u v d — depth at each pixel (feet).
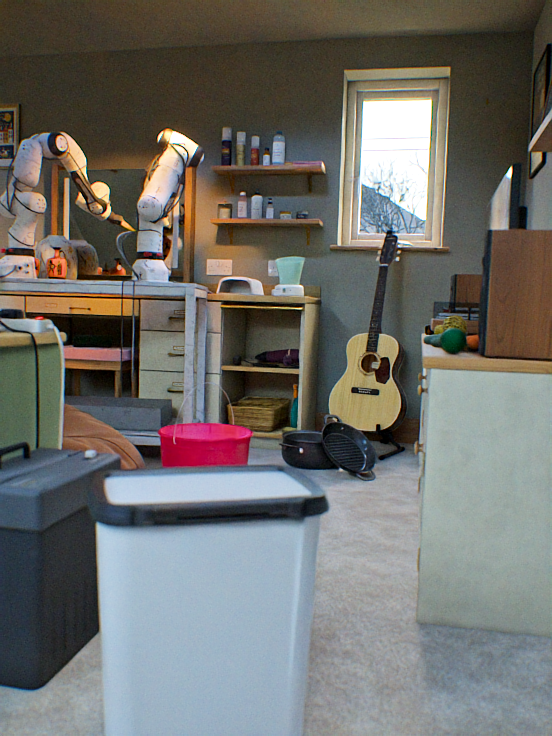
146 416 9.690
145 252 9.692
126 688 3.196
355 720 3.769
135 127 12.656
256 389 12.476
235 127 12.262
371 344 11.182
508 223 5.833
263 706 3.395
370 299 12.011
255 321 12.375
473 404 4.794
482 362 4.758
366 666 4.360
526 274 4.677
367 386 11.099
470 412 4.803
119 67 12.626
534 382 4.696
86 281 9.253
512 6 10.221
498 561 4.846
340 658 4.453
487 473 4.813
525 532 4.790
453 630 4.900
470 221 11.550
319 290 12.118
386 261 11.372
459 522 4.882
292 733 3.479
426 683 4.175
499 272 4.722
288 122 12.055
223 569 3.235
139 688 3.204
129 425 9.705
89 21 11.318
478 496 4.839
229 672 3.313
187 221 12.332
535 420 4.715
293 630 3.397
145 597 3.154
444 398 4.833
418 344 11.901
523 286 4.688
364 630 4.862
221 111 12.291
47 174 13.105
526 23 10.798
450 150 11.522
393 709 3.886
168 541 3.147
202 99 12.346
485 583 4.878
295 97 11.993
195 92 12.362
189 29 11.547
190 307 9.267
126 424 9.704
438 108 12.037
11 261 9.688
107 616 3.191
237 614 3.286
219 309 10.853
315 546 3.422
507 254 4.699
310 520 3.359
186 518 3.153
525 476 4.759
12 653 3.913
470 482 4.843
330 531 7.054
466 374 4.787
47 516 3.812
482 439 4.801
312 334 11.474
